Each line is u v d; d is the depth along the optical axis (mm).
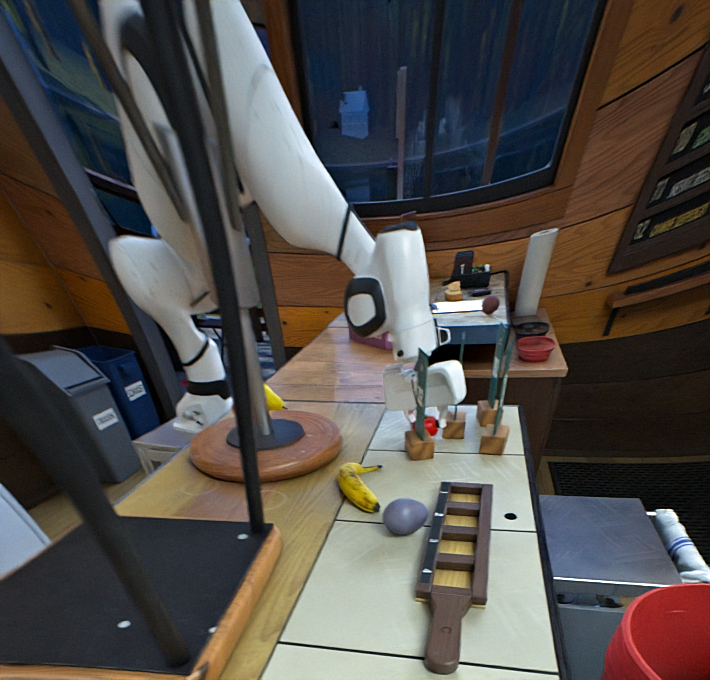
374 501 748
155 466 1391
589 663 1096
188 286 1167
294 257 2796
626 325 2756
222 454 883
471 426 1039
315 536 716
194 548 631
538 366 1920
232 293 480
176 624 515
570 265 2628
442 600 555
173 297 1150
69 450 281
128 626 515
